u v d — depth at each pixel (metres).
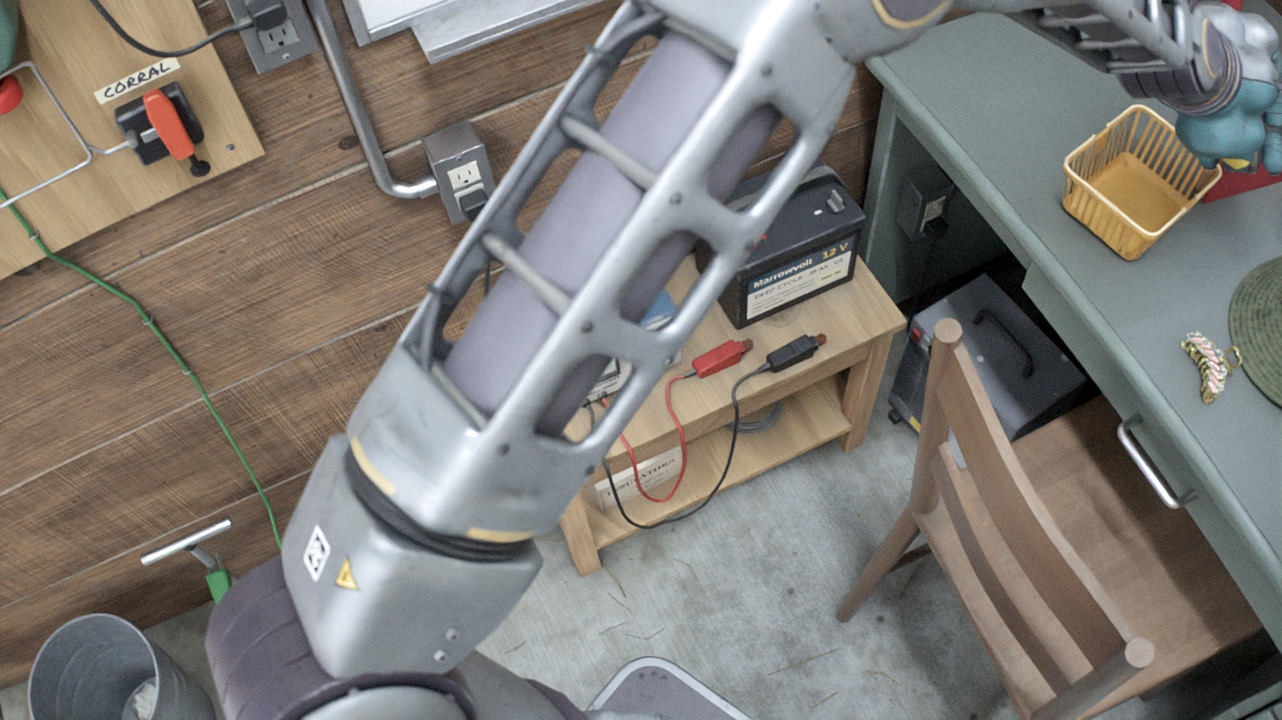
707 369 1.462
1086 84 1.286
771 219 0.489
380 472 0.475
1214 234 1.154
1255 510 0.977
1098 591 0.817
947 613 1.704
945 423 1.083
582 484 0.518
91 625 1.532
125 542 1.528
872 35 0.445
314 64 1.015
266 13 0.857
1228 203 1.176
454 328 1.480
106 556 1.533
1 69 0.743
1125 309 1.110
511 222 0.504
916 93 1.289
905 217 1.603
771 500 1.832
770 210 0.483
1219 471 1.004
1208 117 0.841
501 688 0.650
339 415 1.522
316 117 1.071
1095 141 1.235
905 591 1.730
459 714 0.536
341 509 0.490
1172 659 1.186
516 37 1.107
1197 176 1.138
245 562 1.740
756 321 1.515
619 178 0.460
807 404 1.802
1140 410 1.110
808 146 0.473
